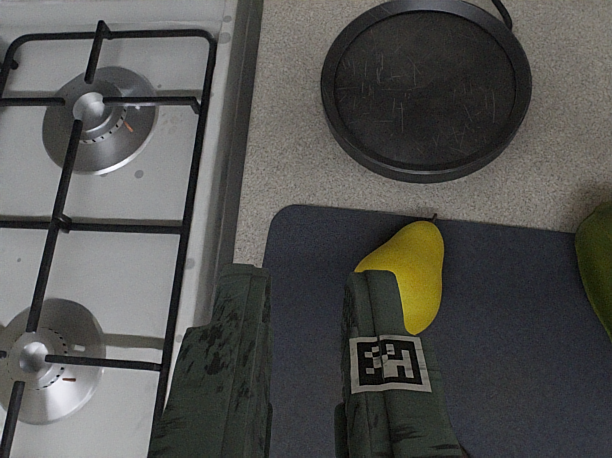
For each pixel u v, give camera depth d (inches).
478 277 16.26
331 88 18.41
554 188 17.04
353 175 18.01
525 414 14.89
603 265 14.14
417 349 3.83
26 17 23.30
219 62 19.99
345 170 18.10
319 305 16.57
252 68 23.70
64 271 19.79
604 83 17.99
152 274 19.34
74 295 19.44
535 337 15.51
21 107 22.45
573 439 14.54
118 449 17.52
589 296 14.89
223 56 20.05
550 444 14.57
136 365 16.85
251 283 4.48
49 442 17.86
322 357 16.06
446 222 16.93
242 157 22.51
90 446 17.66
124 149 21.02
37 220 20.62
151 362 16.86
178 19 22.79
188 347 3.76
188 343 3.80
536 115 17.91
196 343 3.79
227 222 20.59
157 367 17.12
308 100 19.14
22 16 23.25
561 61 18.45
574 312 15.60
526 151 17.55
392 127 17.71
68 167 19.51
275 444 15.43
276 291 16.87
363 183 17.87
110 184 20.73
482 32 18.48
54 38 22.75
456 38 18.51
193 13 22.35
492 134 17.25
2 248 20.41
